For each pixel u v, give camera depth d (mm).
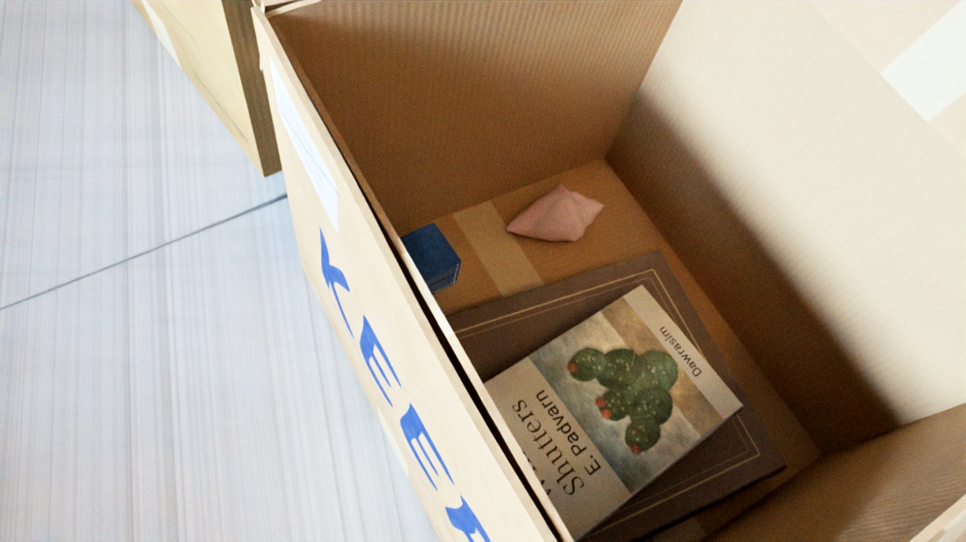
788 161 527
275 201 642
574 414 517
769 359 632
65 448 501
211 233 611
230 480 514
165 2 578
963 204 419
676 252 694
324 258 441
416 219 638
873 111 447
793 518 445
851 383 555
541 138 630
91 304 558
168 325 562
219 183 638
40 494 483
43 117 635
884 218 472
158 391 535
